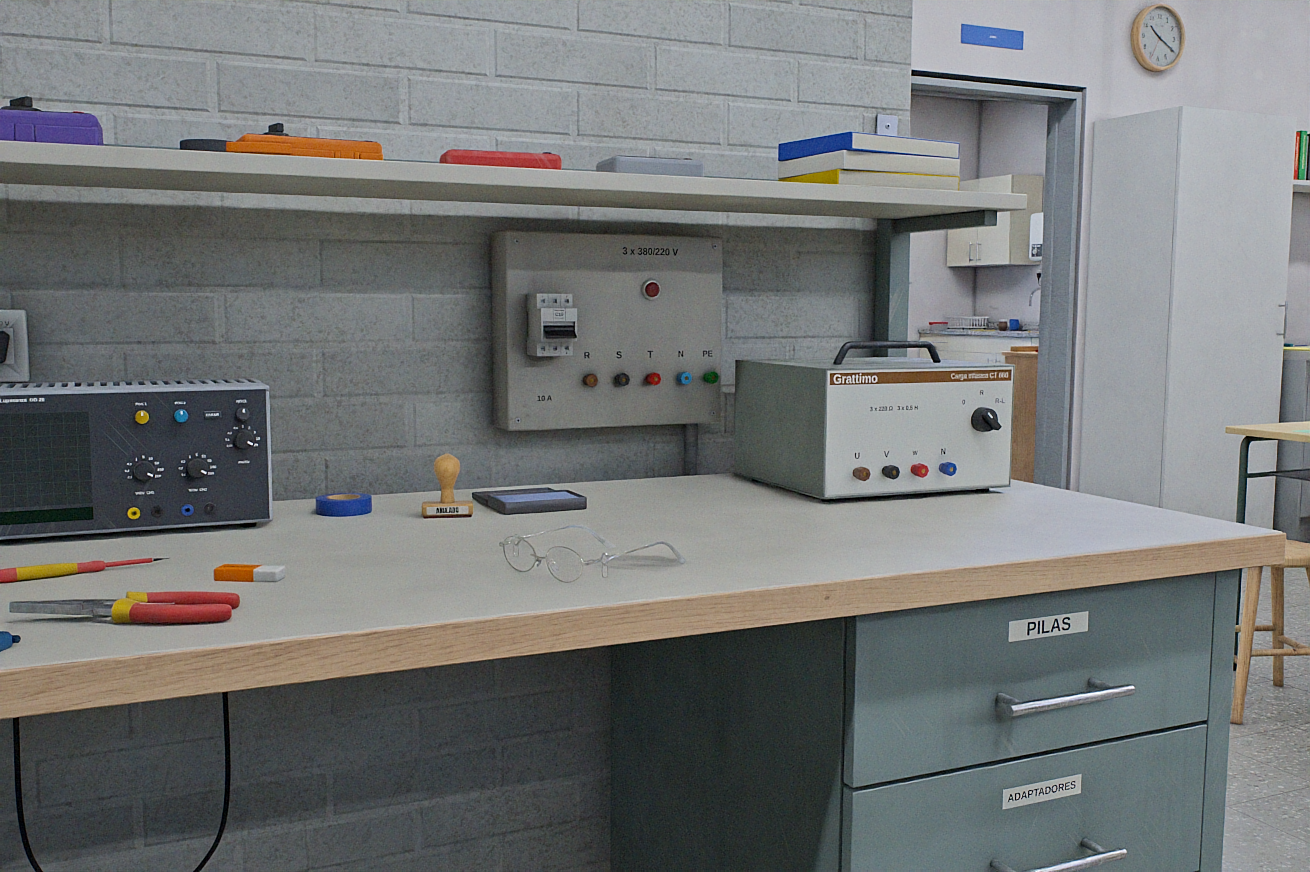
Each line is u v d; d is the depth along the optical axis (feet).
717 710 4.874
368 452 5.603
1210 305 17.388
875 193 5.449
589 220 5.940
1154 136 17.253
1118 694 4.279
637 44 5.953
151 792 5.354
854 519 4.840
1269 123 17.518
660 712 5.381
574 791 6.213
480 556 4.103
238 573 3.713
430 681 5.836
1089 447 18.630
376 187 4.834
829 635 4.094
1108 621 4.421
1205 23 19.015
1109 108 18.379
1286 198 17.814
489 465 5.852
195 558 4.052
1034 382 21.125
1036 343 30.616
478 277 5.737
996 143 34.468
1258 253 17.686
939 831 4.188
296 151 4.707
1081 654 4.382
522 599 3.508
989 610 4.183
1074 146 18.182
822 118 6.427
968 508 5.113
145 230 5.120
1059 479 18.752
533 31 5.730
